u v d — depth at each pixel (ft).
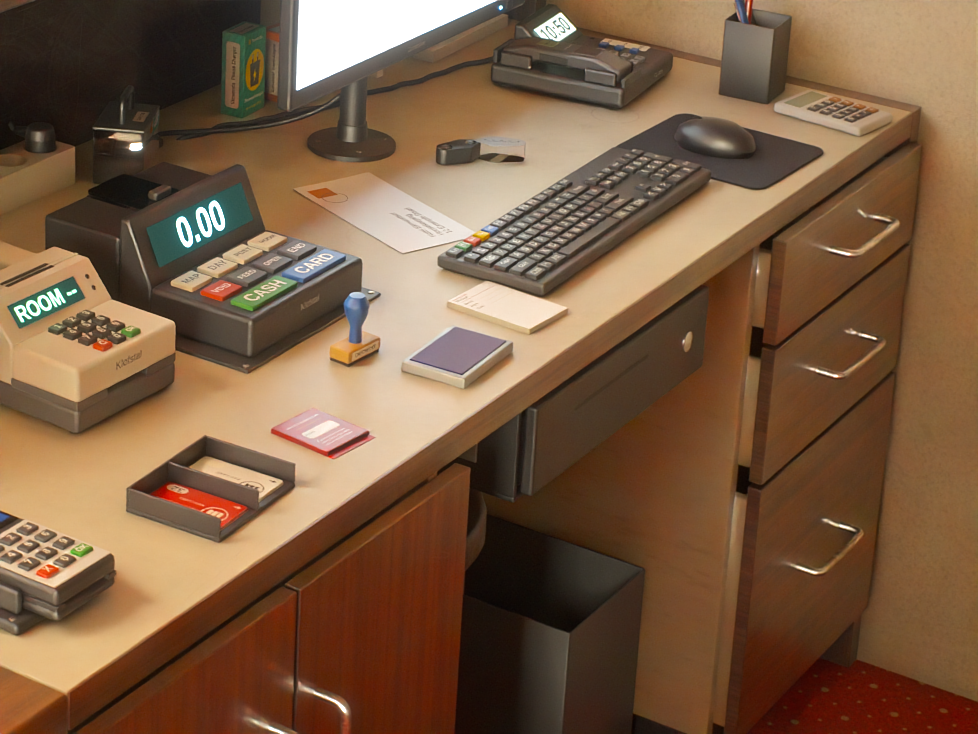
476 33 11.967
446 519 8.244
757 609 10.806
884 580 12.077
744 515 10.667
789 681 11.338
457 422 8.331
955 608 11.906
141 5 10.692
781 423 10.574
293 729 7.717
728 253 9.886
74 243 8.980
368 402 8.442
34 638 7.026
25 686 6.804
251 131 10.759
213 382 8.537
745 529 10.633
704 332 9.870
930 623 11.999
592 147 10.733
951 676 12.008
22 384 8.203
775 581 10.916
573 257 9.483
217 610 7.316
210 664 7.224
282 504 7.779
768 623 10.954
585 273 9.500
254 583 7.455
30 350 8.161
